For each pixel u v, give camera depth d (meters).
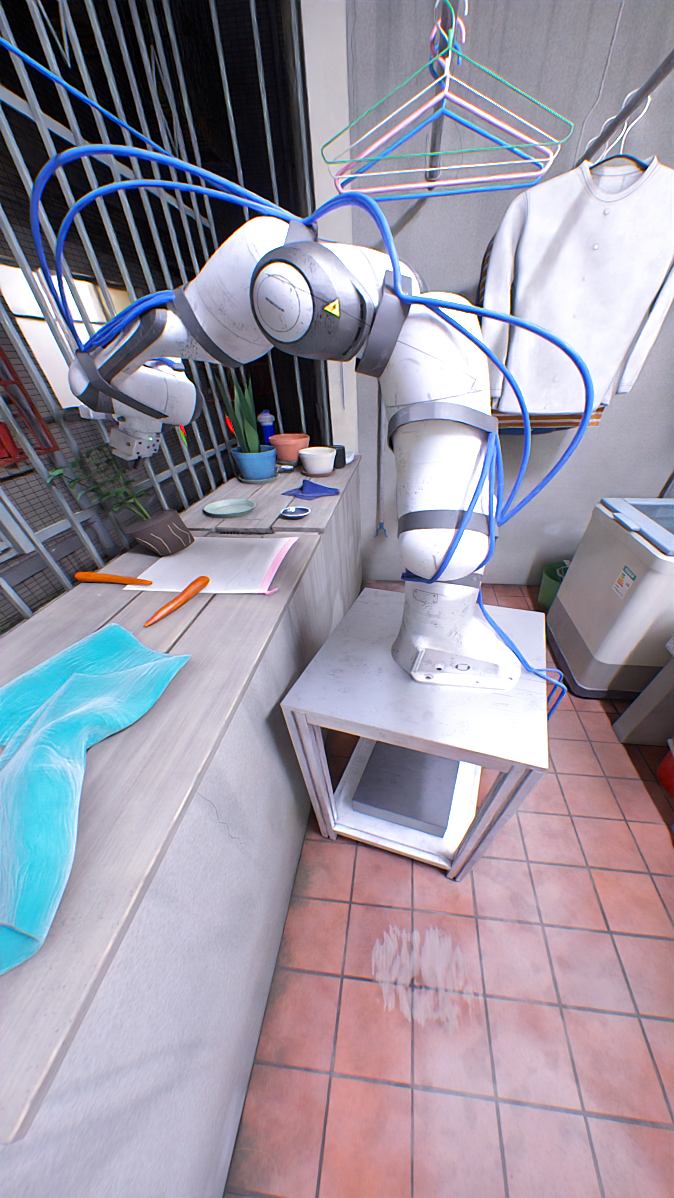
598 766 1.358
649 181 0.910
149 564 0.930
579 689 1.574
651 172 0.900
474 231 1.347
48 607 0.776
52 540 3.205
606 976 0.903
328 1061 0.803
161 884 0.429
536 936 0.967
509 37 1.073
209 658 0.635
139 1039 0.406
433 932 0.978
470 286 1.450
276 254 0.332
